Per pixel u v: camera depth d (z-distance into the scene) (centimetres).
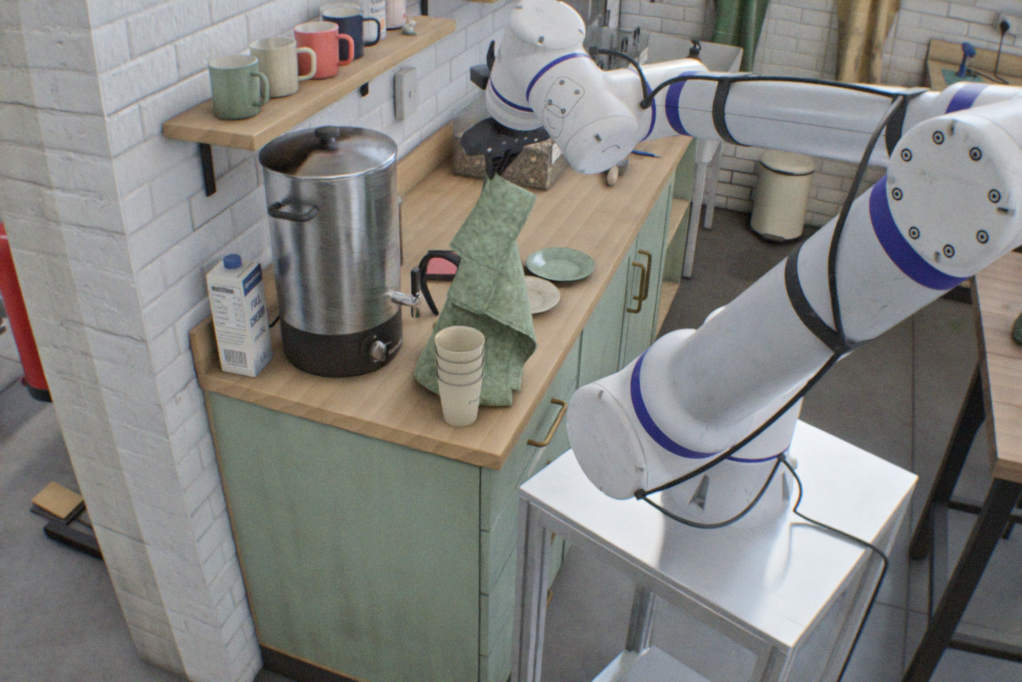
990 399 168.3
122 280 148.5
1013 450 154.3
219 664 203.8
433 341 160.3
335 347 164.6
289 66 152.0
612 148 115.3
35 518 257.5
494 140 133.0
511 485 171.2
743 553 130.9
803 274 86.2
